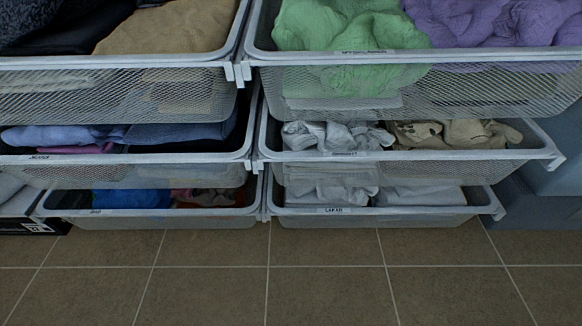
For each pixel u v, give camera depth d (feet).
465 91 1.554
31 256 2.618
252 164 1.802
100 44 1.487
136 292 2.370
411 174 2.142
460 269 2.445
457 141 1.923
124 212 2.275
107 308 2.287
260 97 2.290
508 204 2.400
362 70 1.332
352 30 1.371
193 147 1.944
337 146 1.995
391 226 2.585
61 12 1.438
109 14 1.699
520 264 2.464
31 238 2.749
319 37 1.411
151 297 2.340
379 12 1.240
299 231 2.737
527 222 2.564
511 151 1.726
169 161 1.774
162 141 1.868
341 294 2.322
